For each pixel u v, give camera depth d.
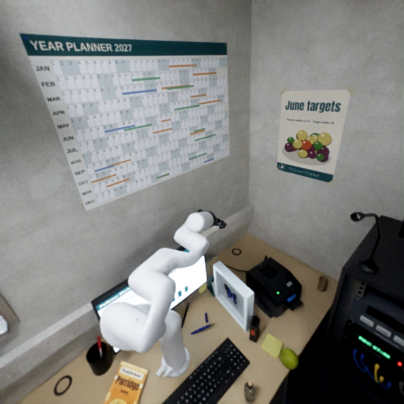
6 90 0.643
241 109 1.311
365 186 1.035
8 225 0.736
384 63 0.848
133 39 0.818
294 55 1.066
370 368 0.865
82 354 1.065
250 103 1.341
